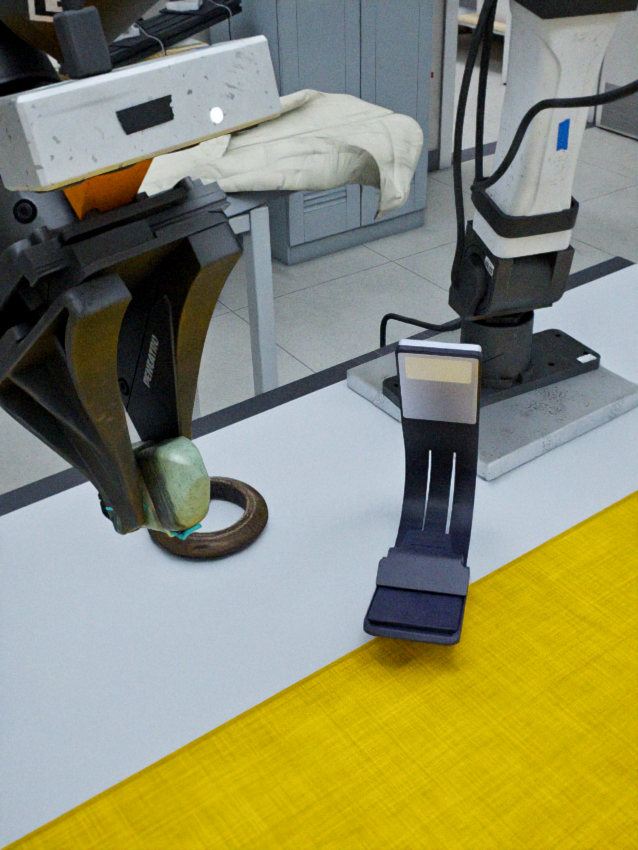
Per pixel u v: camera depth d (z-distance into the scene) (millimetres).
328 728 595
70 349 325
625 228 3398
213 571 716
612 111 4237
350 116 1613
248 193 1370
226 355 2724
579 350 915
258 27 2881
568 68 670
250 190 1340
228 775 568
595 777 561
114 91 277
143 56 2410
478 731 590
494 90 4883
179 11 2659
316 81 2933
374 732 591
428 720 598
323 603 686
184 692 622
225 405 2509
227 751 582
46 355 372
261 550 734
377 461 825
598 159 3996
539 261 790
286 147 1377
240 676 632
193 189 350
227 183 1323
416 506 755
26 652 654
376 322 2865
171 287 355
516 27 682
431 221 3493
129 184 331
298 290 3057
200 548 719
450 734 589
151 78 284
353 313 2916
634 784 557
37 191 279
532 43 666
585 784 558
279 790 559
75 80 282
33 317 388
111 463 381
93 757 583
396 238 3374
